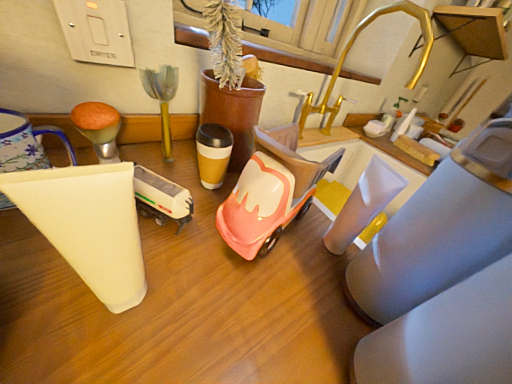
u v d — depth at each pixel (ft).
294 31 2.692
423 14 1.360
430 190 0.537
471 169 0.448
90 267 0.458
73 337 0.550
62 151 1.132
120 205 0.427
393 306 0.650
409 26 2.637
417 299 0.594
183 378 0.538
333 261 0.967
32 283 0.624
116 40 0.997
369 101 3.157
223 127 1.079
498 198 0.409
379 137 3.024
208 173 1.072
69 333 0.555
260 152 0.756
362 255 0.766
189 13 1.915
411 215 0.578
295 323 0.710
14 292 0.597
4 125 0.831
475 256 0.464
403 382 0.435
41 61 0.947
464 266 0.486
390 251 0.628
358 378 0.564
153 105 1.346
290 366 0.611
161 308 0.651
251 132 1.240
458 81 5.626
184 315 0.651
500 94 5.308
